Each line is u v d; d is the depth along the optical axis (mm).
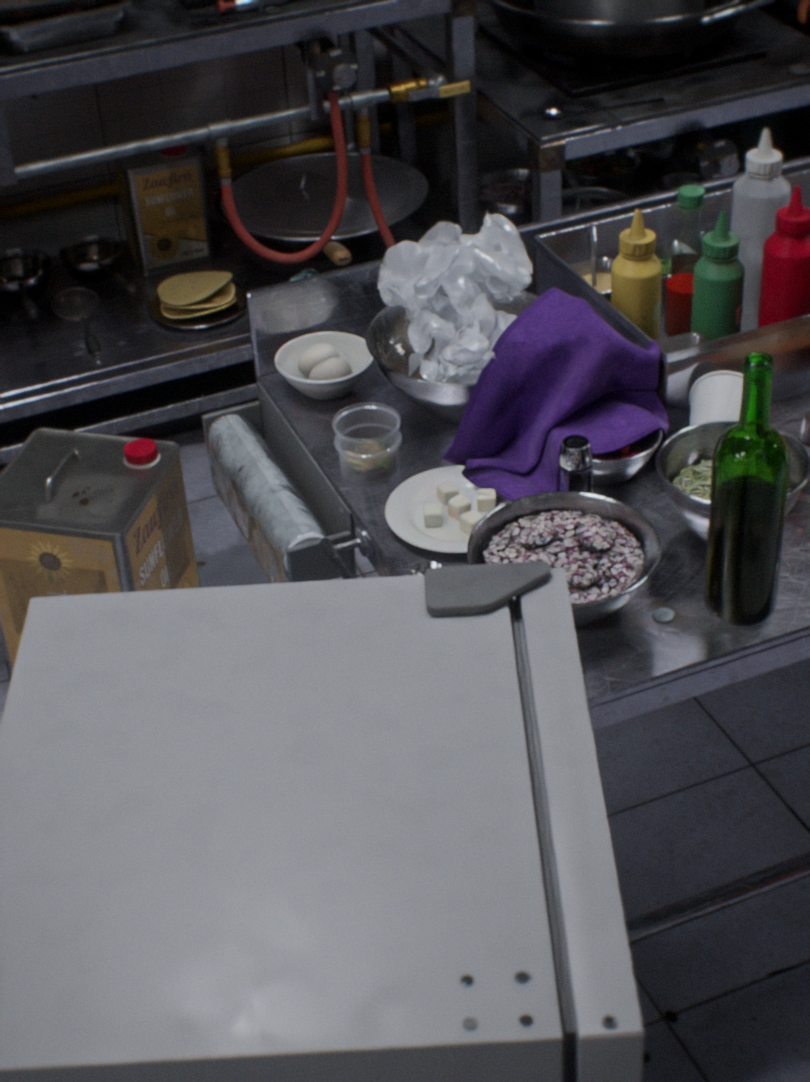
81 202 3422
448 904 1164
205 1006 1106
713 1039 2095
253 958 1135
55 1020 1103
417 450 2097
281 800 1252
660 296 2169
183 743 1306
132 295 3291
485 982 1110
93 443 2606
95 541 2425
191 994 1114
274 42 2825
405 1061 1081
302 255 3039
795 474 1900
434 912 1159
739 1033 2100
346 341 2238
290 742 1301
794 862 2073
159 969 1132
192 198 3301
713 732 2529
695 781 2450
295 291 2209
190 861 1208
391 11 2876
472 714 1315
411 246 2086
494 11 3176
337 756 1286
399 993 1106
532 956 1125
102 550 2431
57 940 1156
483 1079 1093
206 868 1202
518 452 2065
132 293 3297
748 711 2561
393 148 3608
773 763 2471
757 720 2544
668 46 3031
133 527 2447
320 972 1123
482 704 1324
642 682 1738
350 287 2238
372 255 3372
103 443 2604
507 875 1182
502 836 1212
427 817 1230
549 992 1101
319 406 2191
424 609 1421
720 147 3014
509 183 3540
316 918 1160
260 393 2254
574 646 1373
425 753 1283
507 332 2023
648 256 2124
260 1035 1085
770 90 3051
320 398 2187
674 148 3696
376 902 1169
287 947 1141
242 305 3203
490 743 1288
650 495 1996
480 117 3741
